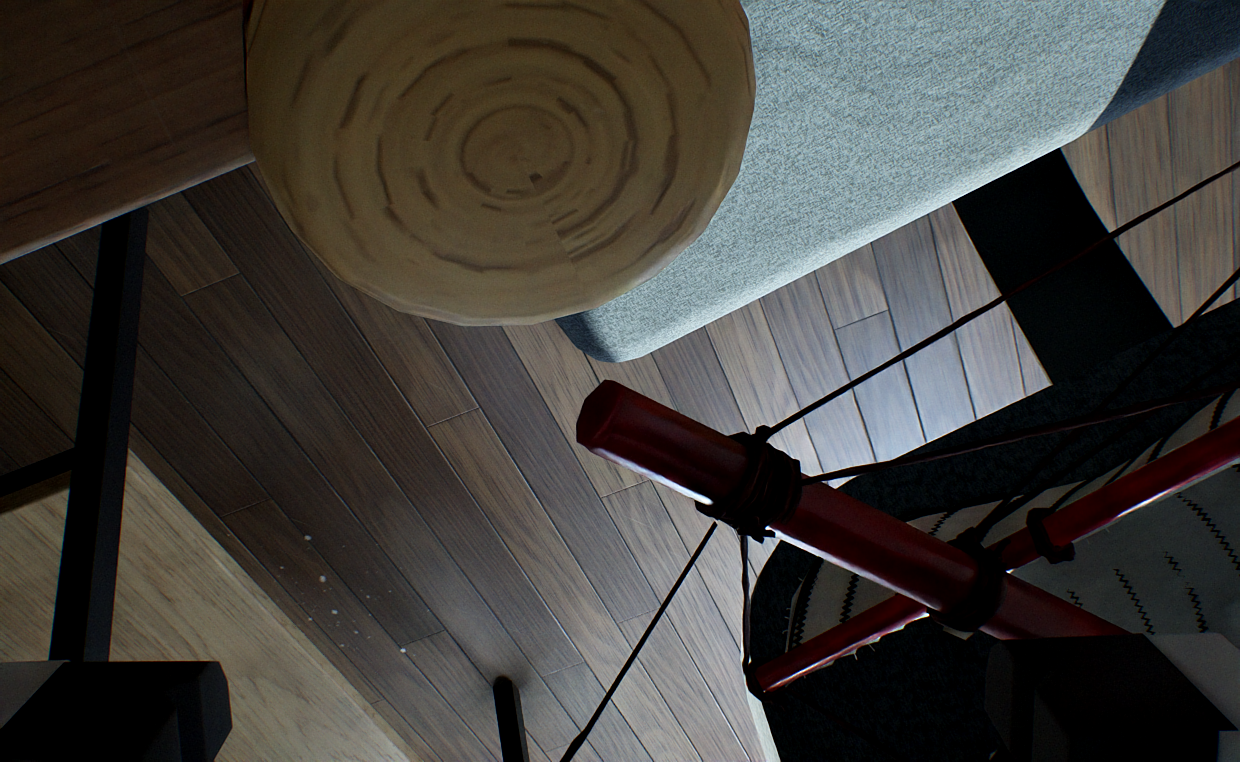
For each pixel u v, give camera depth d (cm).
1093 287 68.7
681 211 13.1
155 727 8.2
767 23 57.0
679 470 9.0
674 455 8.9
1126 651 9.0
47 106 23.3
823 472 151.9
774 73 58.7
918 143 62.7
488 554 150.8
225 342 124.0
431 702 167.6
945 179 64.5
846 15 57.4
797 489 9.3
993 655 9.4
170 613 104.7
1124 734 7.9
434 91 11.7
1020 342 143.6
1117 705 8.2
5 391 123.1
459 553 149.7
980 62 60.3
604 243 13.2
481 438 138.4
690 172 12.8
